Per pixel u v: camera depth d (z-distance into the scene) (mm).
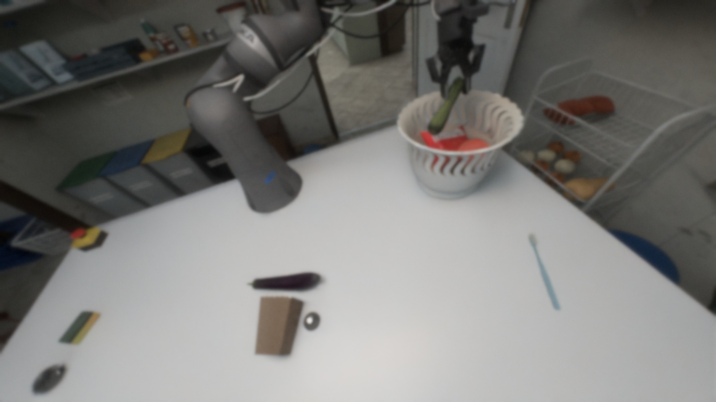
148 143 1842
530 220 661
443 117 552
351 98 2971
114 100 1688
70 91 1591
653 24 807
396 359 506
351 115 2685
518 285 557
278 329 524
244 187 820
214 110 592
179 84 1724
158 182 1823
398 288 604
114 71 1379
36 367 644
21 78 1323
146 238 905
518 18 1115
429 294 581
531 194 716
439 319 541
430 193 771
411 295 587
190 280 739
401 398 463
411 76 3071
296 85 1941
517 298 540
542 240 617
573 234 613
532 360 464
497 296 550
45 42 1302
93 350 646
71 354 650
